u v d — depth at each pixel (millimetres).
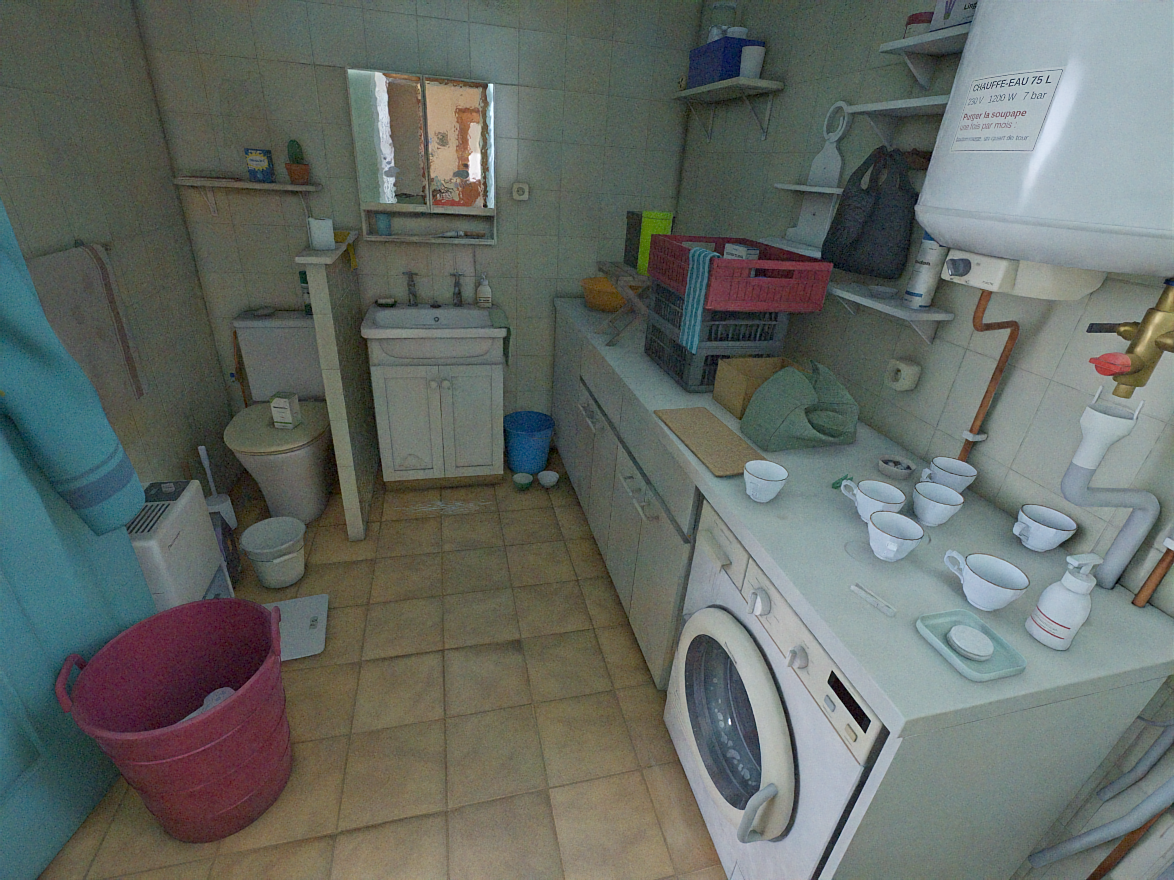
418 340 2276
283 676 1688
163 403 1998
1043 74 643
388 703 1630
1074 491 858
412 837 1313
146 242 1937
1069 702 792
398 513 2491
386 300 2505
